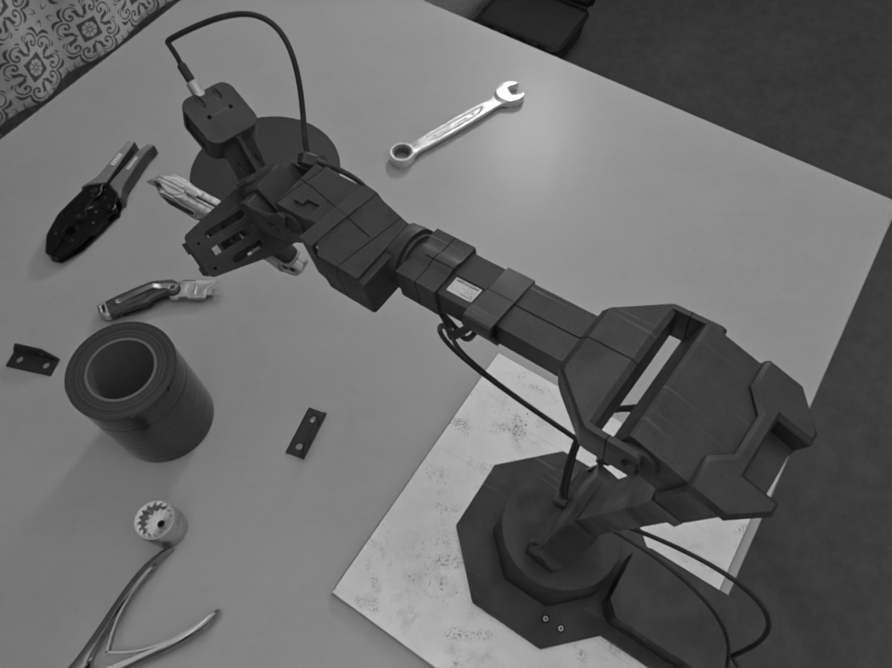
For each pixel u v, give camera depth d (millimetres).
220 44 1196
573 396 389
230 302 945
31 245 992
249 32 1210
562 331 419
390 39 1200
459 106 1122
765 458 391
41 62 1105
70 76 1254
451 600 752
